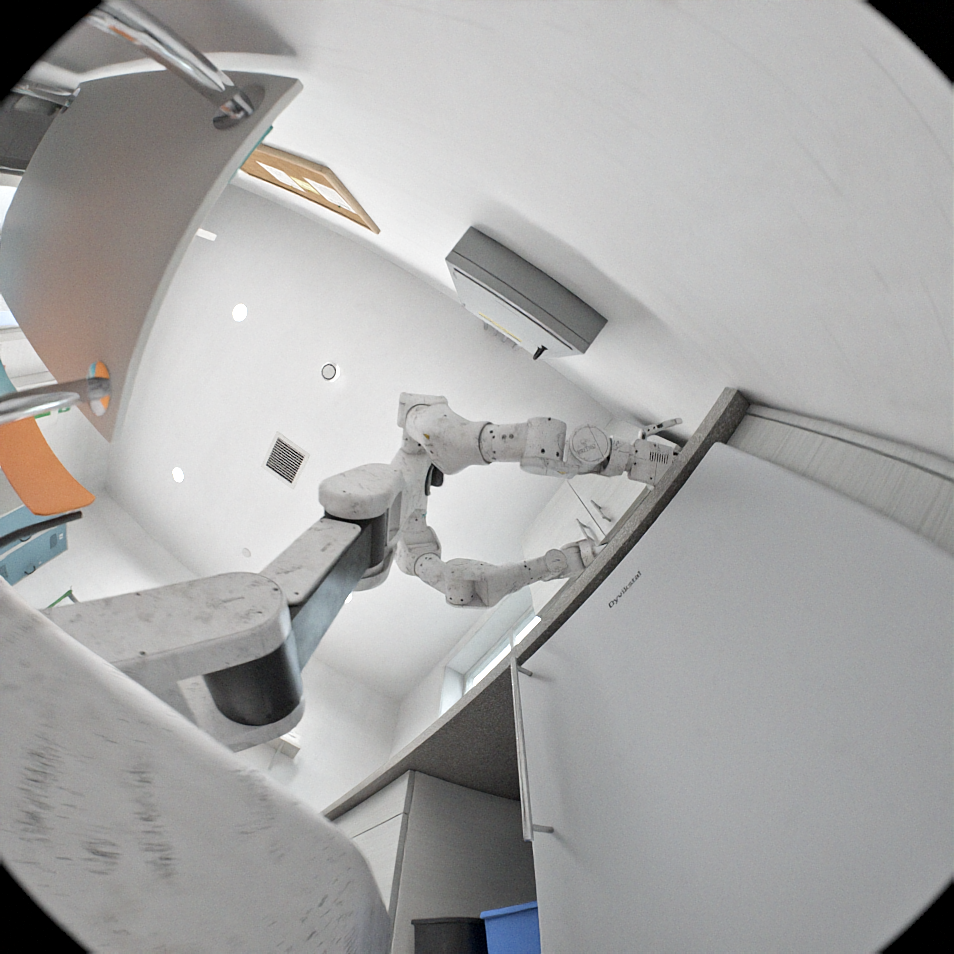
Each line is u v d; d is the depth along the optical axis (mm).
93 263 313
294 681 392
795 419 428
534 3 100
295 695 395
